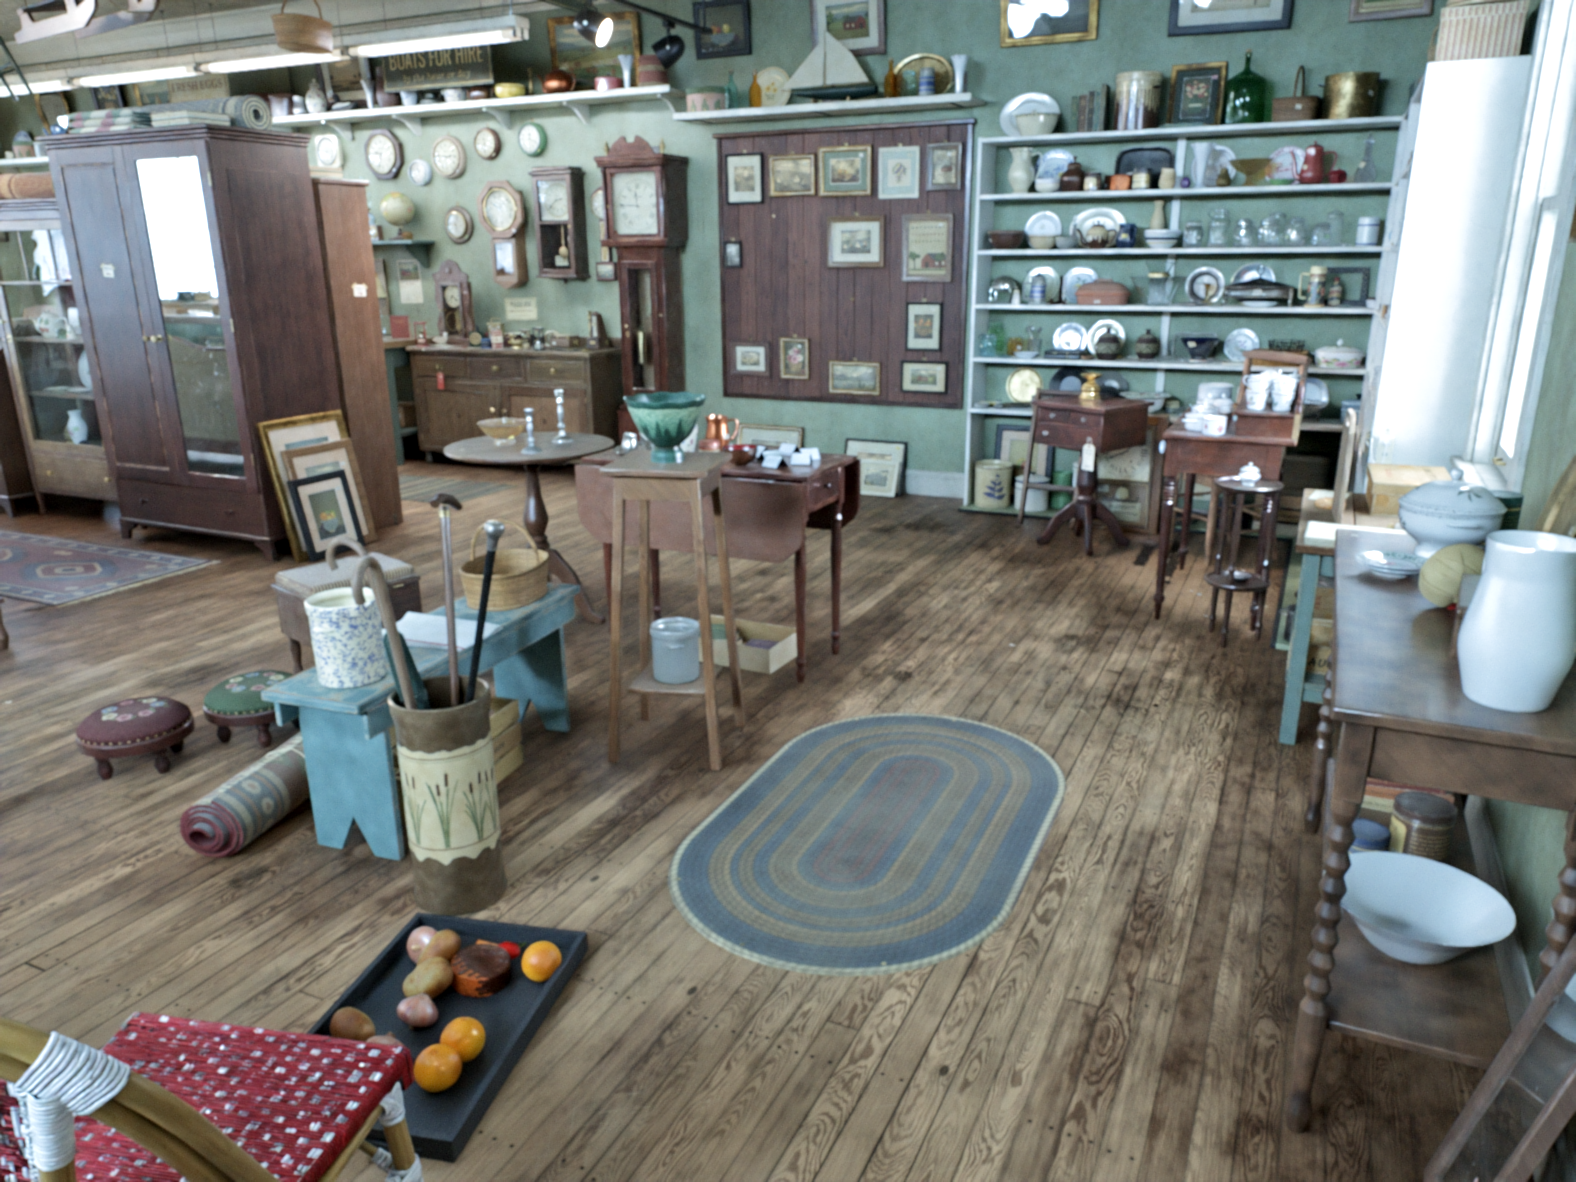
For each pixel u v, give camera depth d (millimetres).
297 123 7871
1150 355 5802
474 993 2196
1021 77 5883
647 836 2820
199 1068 1392
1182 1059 2029
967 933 2400
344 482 5578
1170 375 5965
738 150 6656
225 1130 1300
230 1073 1384
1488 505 2288
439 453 8235
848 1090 1961
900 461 6718
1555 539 1598
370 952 2361
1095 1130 1867
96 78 7145
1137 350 5820
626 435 3908
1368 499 3594
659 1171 1791
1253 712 3542
